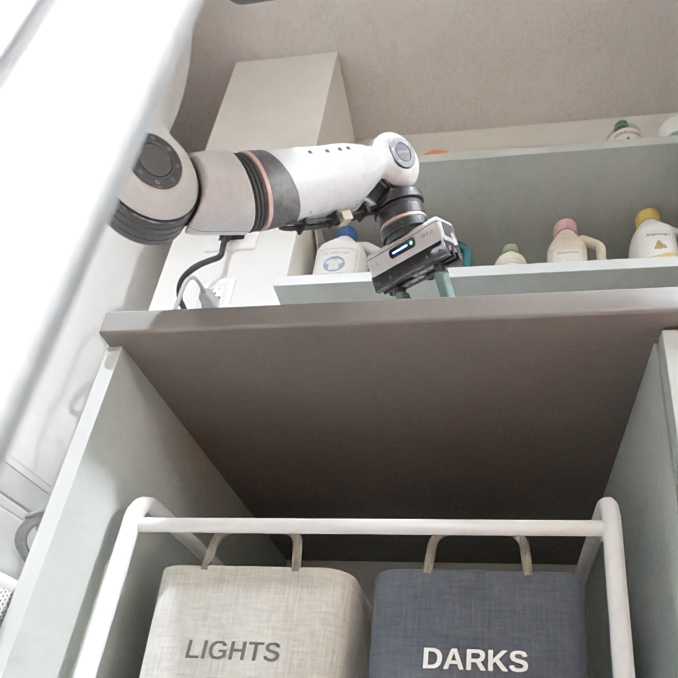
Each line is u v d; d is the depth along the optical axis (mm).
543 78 1573
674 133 1326
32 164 72
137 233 583
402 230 733
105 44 85
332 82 1504
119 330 627
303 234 1295
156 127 548
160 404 718
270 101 1482
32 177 72
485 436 748
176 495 757
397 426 742
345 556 1125
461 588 579
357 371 656
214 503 859
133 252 1301
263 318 609
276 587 603
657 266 1022
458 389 671
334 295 1125
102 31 84
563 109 1637
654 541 576
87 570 593
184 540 723
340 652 585
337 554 1119
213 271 1228
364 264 1269
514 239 1370
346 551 1103
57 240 75
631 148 1171
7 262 68
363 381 670
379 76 1595
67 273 77
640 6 1423
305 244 1309
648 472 602
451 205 1305
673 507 516
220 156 590
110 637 630
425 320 583
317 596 594
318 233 1356
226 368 666
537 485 846
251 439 790
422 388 674
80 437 595
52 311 74
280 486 899
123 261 1266
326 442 785
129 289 1288
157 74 97
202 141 1784
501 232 1356
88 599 595
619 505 743
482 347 610
